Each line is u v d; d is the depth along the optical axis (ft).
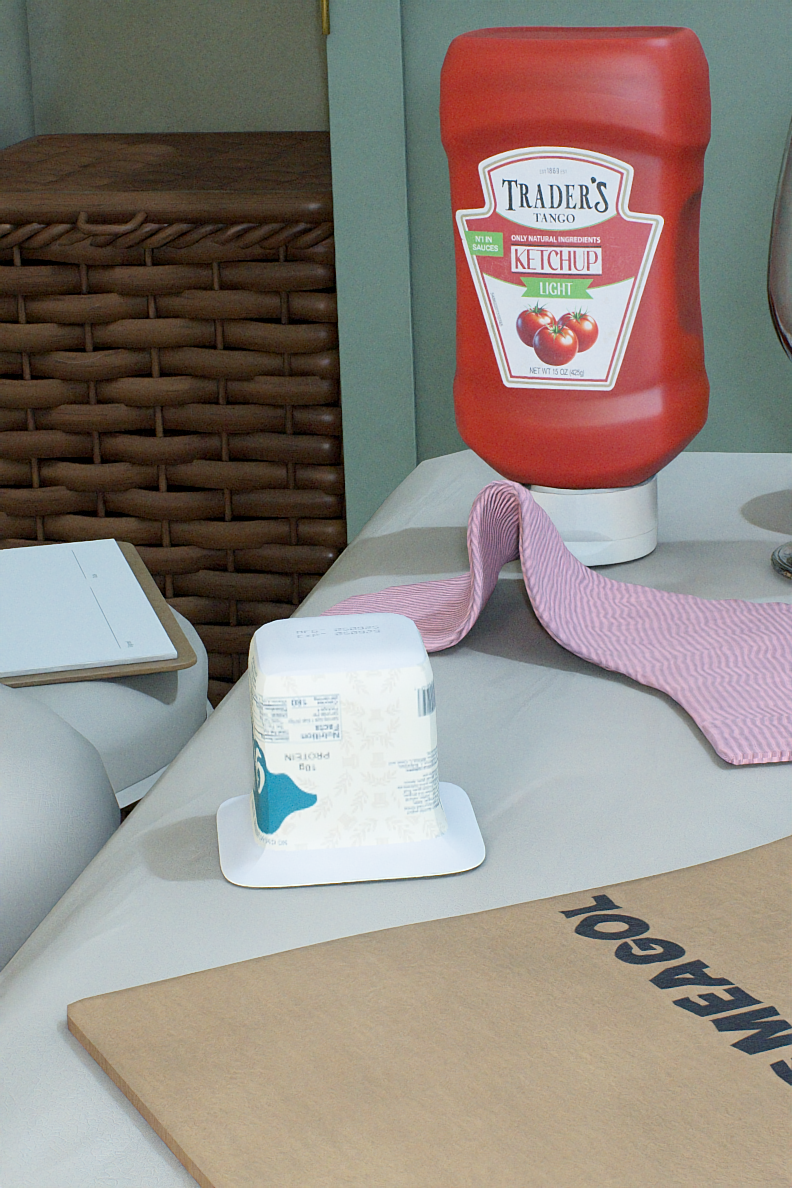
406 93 6.840
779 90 6.665
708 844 2.288
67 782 2.677
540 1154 1.767
